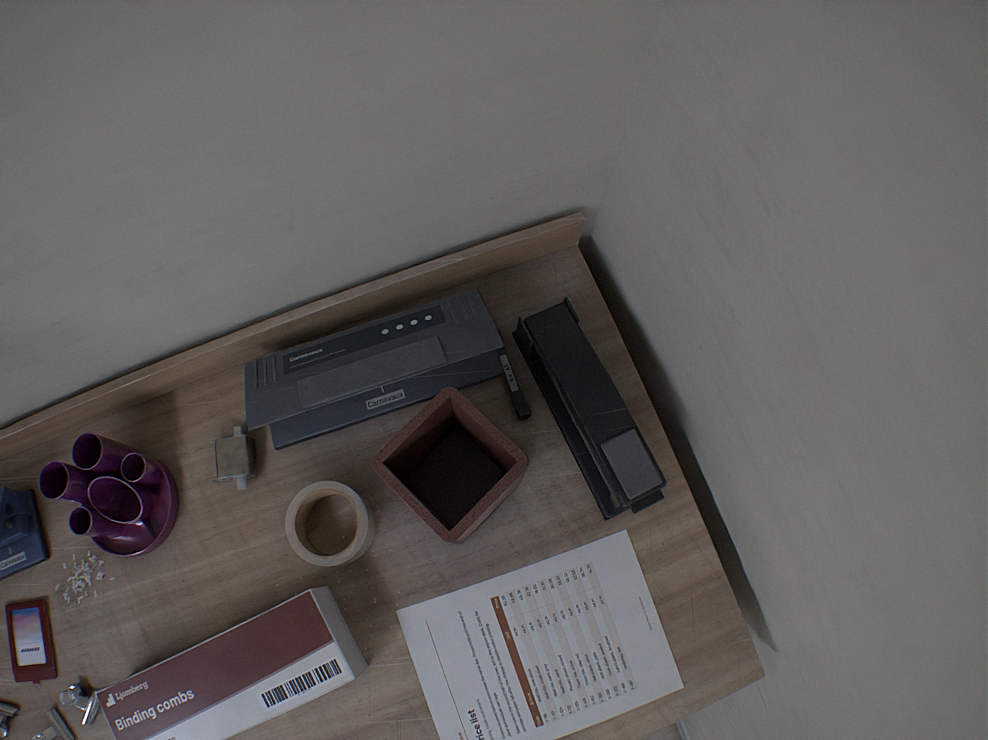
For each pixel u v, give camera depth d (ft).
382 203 2.015
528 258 2.650
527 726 2.143
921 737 1.432
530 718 2.152
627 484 2.109
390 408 2.441
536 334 2.362
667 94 1.738
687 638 2.246
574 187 2.396
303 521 2.304
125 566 2.269
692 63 1.544
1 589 2.206
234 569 2.286
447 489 2.363
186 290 2.009
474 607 2.269
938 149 0.903
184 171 1.489
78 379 2.222
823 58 1.082
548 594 2.288
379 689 2.174
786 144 1.319
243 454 2.323
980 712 1.168
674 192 1.947
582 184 2.396
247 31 1.173
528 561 2.326
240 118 1.407
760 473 2.047
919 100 0.898
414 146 1.795
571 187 2.388
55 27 0.936
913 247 1.056
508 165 2.082
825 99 1.132
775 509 2.017
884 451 1.350
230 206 1.707
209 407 2.471
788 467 1.844
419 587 2.289
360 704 2.155
